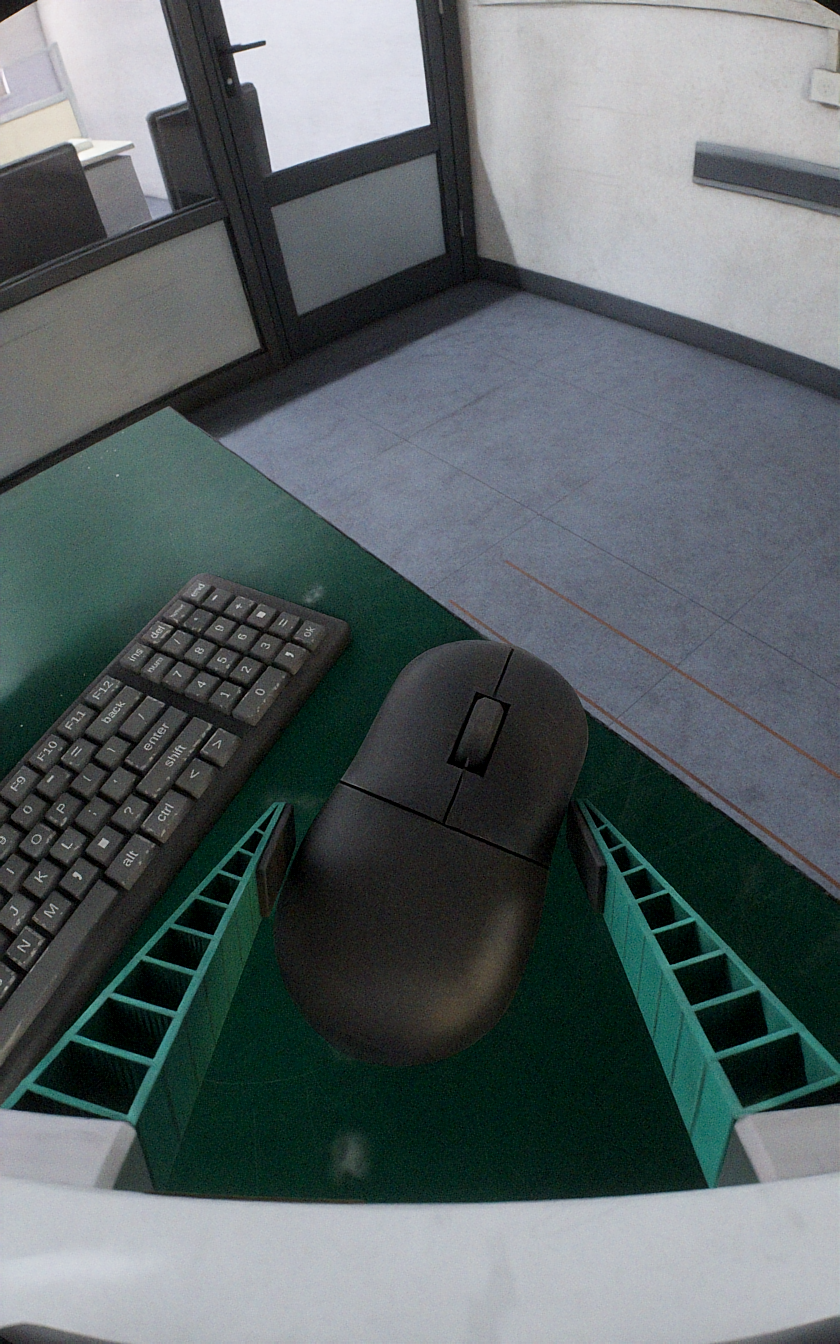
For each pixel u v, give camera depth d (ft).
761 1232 0.168
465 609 5.163
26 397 6.521
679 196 6.388
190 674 1.392
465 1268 0.165
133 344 6.933
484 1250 0.170
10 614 1.708
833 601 4.774
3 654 1.614
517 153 7.495
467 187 8.264
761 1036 0.326
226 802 1.250
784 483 5.665
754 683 4.416
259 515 1.834
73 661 1.565
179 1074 0.307
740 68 5.105
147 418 2.283
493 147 7.687
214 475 1.990
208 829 1.225
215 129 6.060
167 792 1.222
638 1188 0.818
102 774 1.256
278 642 1.426
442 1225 0.178
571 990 0.992
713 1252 0.164
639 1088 0.896
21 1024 0.983
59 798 1.230
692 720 4.298
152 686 1.404
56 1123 0.244
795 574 4.984
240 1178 0.878
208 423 7.487
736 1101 0.261
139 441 2.186
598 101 6.335
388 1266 0.166
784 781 3.950
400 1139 0.892
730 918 1.026
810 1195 0.178
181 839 1.184
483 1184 0.845
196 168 6.750
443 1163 0.867
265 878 0.465
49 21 13.722
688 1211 0.178
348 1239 0.174
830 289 5.831
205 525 1.836
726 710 4.313
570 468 6.128
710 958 0.356
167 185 6.731
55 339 6.388
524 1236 0.174
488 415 6.861
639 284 7.418
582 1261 0.166
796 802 3.856
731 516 5.470
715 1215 0.176
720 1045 0.331
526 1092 0.912
